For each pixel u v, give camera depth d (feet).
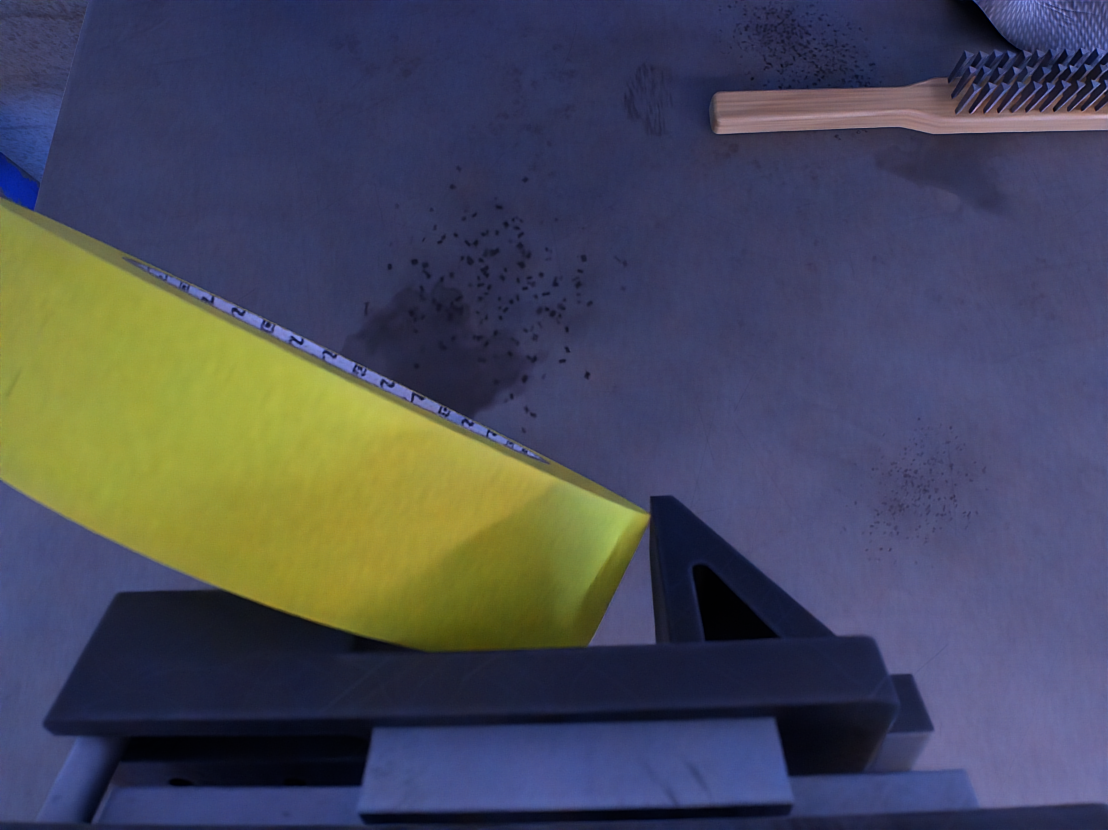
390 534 0.238
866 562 1.145
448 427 0.249
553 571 0.286
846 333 1.246
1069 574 1.127
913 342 1.238
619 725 0.220
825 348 1.240
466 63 1.423
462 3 1.463
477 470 0.249
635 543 0.356
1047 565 1.132
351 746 0.247
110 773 0.235
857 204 1.310
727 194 1.325
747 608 0.339
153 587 1.175
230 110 1.415
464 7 1.460
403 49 1.438
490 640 0.273
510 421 1.227
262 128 1.401
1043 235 1.282
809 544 1.155
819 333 1.248
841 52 1.399
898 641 1.111
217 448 0.219
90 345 0.219
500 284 1.294
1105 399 1.199
